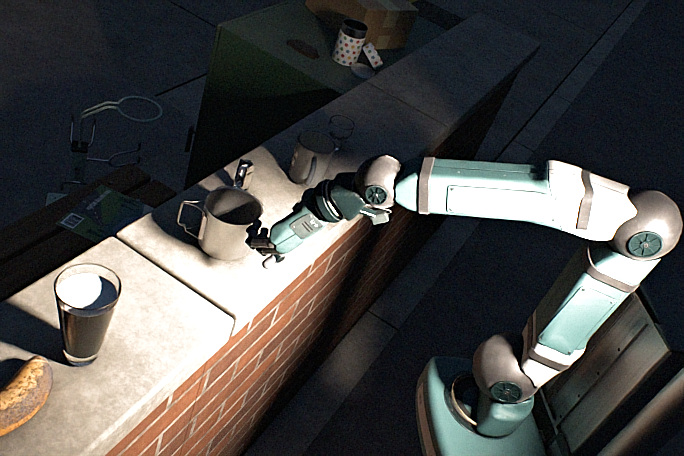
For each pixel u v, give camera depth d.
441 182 0.930
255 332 1.370
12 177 2.530
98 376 0.966
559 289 1.019
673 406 0.916
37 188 2.525
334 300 1.912
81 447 0.882
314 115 1.677
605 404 1.059
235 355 1.334
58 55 3.227
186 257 1.190
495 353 1.102
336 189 0.985
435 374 1.225
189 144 2.373
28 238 1.746
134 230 1.203
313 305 1.707
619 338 1.052
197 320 1.093
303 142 1.447
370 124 1.723
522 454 1.146
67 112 2.919
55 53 3.232
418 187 0.940
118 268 1.126
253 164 1.452
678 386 0.908
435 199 0.947
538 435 1.187
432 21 4.981
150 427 1.125
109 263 1.129
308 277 1.502
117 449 1.046
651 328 0.991
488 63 2.250
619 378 1.038
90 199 1.913
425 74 2.043
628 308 1.043
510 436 1.167
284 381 1.927
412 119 1.808
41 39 3.288
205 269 1.182
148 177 2.066
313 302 1.688
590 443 1.096
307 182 1.389
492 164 0.949
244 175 1.325
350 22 2.059
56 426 0.893
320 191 1.002
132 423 0.964
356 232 1.676
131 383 0.973
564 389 1.162
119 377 0.975
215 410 1.434
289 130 1.593
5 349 0.955
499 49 2.374
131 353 1.011
